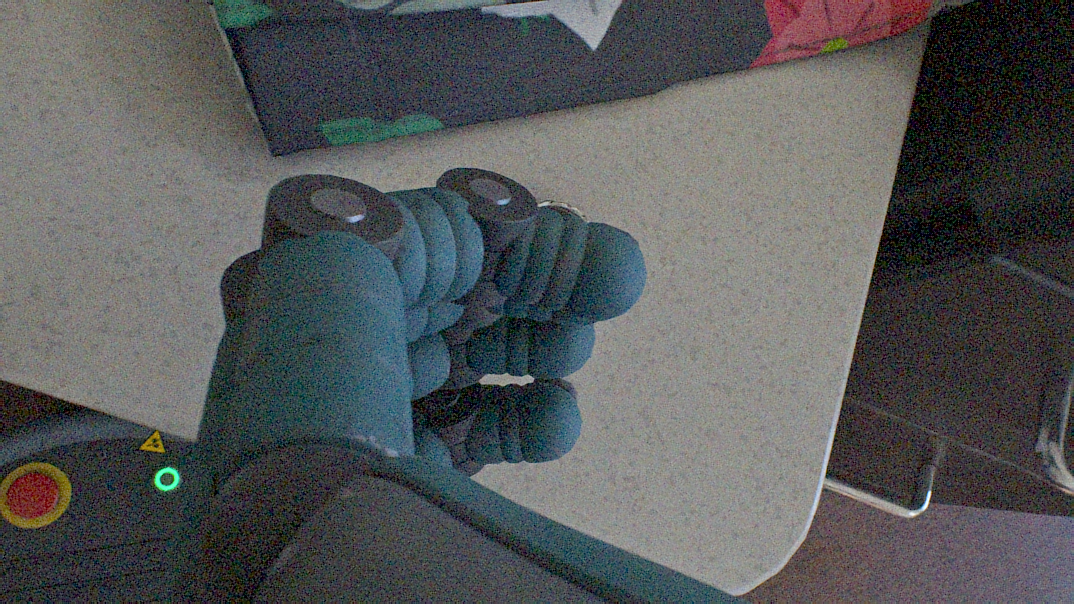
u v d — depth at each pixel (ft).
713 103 0.628
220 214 0.511
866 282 0.646
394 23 0.522
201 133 0.515
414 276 0.282
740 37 0.621
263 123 0.504
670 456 0.575
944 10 0.664
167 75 0.514
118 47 0.509
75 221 0.487
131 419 0.486
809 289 0.629
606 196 0.590
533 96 0.566
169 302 0.496
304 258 0.243
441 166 0.558
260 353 0.214
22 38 0.494
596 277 0.313
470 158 0.565
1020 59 0.658
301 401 0.194
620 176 0.596
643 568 0.169
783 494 0.597
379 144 0.547
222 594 0.169
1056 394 0.942
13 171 0.482
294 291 0.232
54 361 0.473
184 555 0.233
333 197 0.272
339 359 0.208
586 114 0.595
